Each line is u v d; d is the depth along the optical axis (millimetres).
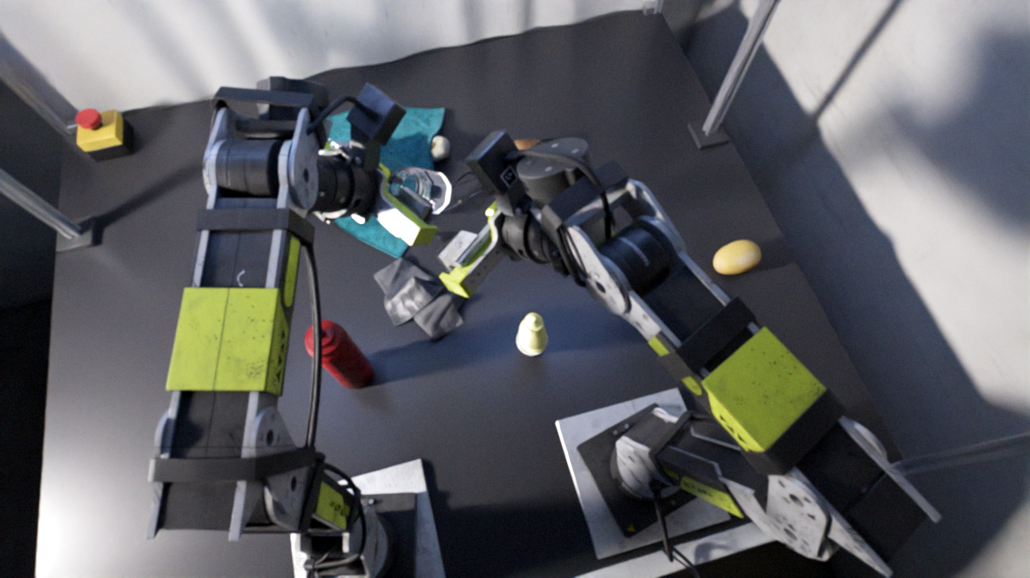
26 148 1364
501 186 497
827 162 1196
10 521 1636
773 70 1294
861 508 383
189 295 405
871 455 395
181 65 1051
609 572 776
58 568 780
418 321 912
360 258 974
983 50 825
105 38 967
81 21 932
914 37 928
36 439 1731
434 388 880
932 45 901
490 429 853
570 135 1079
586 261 444
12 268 1737
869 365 1222
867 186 1104
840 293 1256
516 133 1082
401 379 886
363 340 913
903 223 1041
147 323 928
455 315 923
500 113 1102
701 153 1059
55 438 853
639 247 435
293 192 436
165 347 911
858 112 1081
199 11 964
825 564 1574
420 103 1114
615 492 792
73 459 840
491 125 1090
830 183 1202
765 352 416
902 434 1176
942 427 1068
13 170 1411
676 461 581
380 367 894
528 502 811
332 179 528
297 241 440
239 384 386
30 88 997
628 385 879
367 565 660
